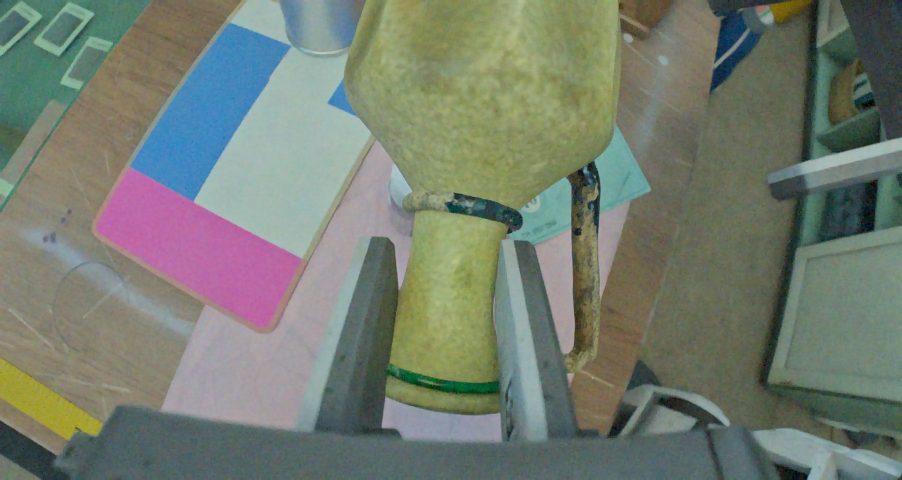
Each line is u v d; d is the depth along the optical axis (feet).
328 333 0.252
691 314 4.238
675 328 4.186
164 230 0.907
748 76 5.045
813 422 4.174
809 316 3.714
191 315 0.891
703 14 1.253
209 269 0.904
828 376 3.183
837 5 4.868
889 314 2.876
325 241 0.958
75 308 0.855
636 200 1.070
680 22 1.227
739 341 4.250
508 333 0.285
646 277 1.032
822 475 1.079
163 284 0.895
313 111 1.004
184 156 0.946
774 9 5.267
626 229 1.050
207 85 0.987
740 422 4.069
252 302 0.903
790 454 1.191
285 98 1.002
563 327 0.981
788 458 1.195
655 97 1.146
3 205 0.880
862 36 0.360
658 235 1.059
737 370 4.181
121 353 0.851
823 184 0.284
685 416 1.772
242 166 0.958
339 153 0.990
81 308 0.857
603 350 0.983
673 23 1.221
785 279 4.452
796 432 1.225
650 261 1.042
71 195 0.903
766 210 4.636
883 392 2.655
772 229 4.595
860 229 3.777
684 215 4.455
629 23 1.152
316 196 0.965
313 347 0.909
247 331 0.900
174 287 0.897
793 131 4.973
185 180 0.935
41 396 0.802
